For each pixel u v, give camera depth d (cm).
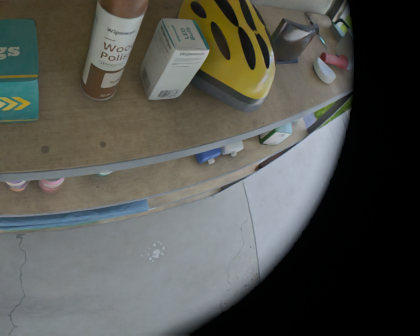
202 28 38.9
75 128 38.0
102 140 36.9
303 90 42.0
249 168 111.4
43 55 46.1
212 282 108.3
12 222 94.1
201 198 141.8
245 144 78.1
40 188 70.4
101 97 40.3
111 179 73.5
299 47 42.5
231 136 36.9
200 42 32.9
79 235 140.2
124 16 28.0
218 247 125.0
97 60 34.8
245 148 77.1
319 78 44.2
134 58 46.2
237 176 109.5
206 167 74.1
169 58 33.5
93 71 36.7
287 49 43.5
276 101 40.4
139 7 27.2
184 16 44.0
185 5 45.2
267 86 33.1
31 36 35.0
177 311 98.9
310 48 51.1
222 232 131.7
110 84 37.8
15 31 35.4
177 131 37.6
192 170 73.9
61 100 40.8
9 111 35.5
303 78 44.2
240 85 34.2
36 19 51.5
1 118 36.9
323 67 43.3
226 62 35.3
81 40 48.4
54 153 35.6
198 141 36.4
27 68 31.8
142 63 42.8
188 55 32.7
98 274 123.4
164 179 72.7
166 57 34.2
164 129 37.8
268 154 74.4
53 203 69.1
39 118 38.9
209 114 39.3
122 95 41.6
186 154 38.1
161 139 36.8
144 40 49.0
